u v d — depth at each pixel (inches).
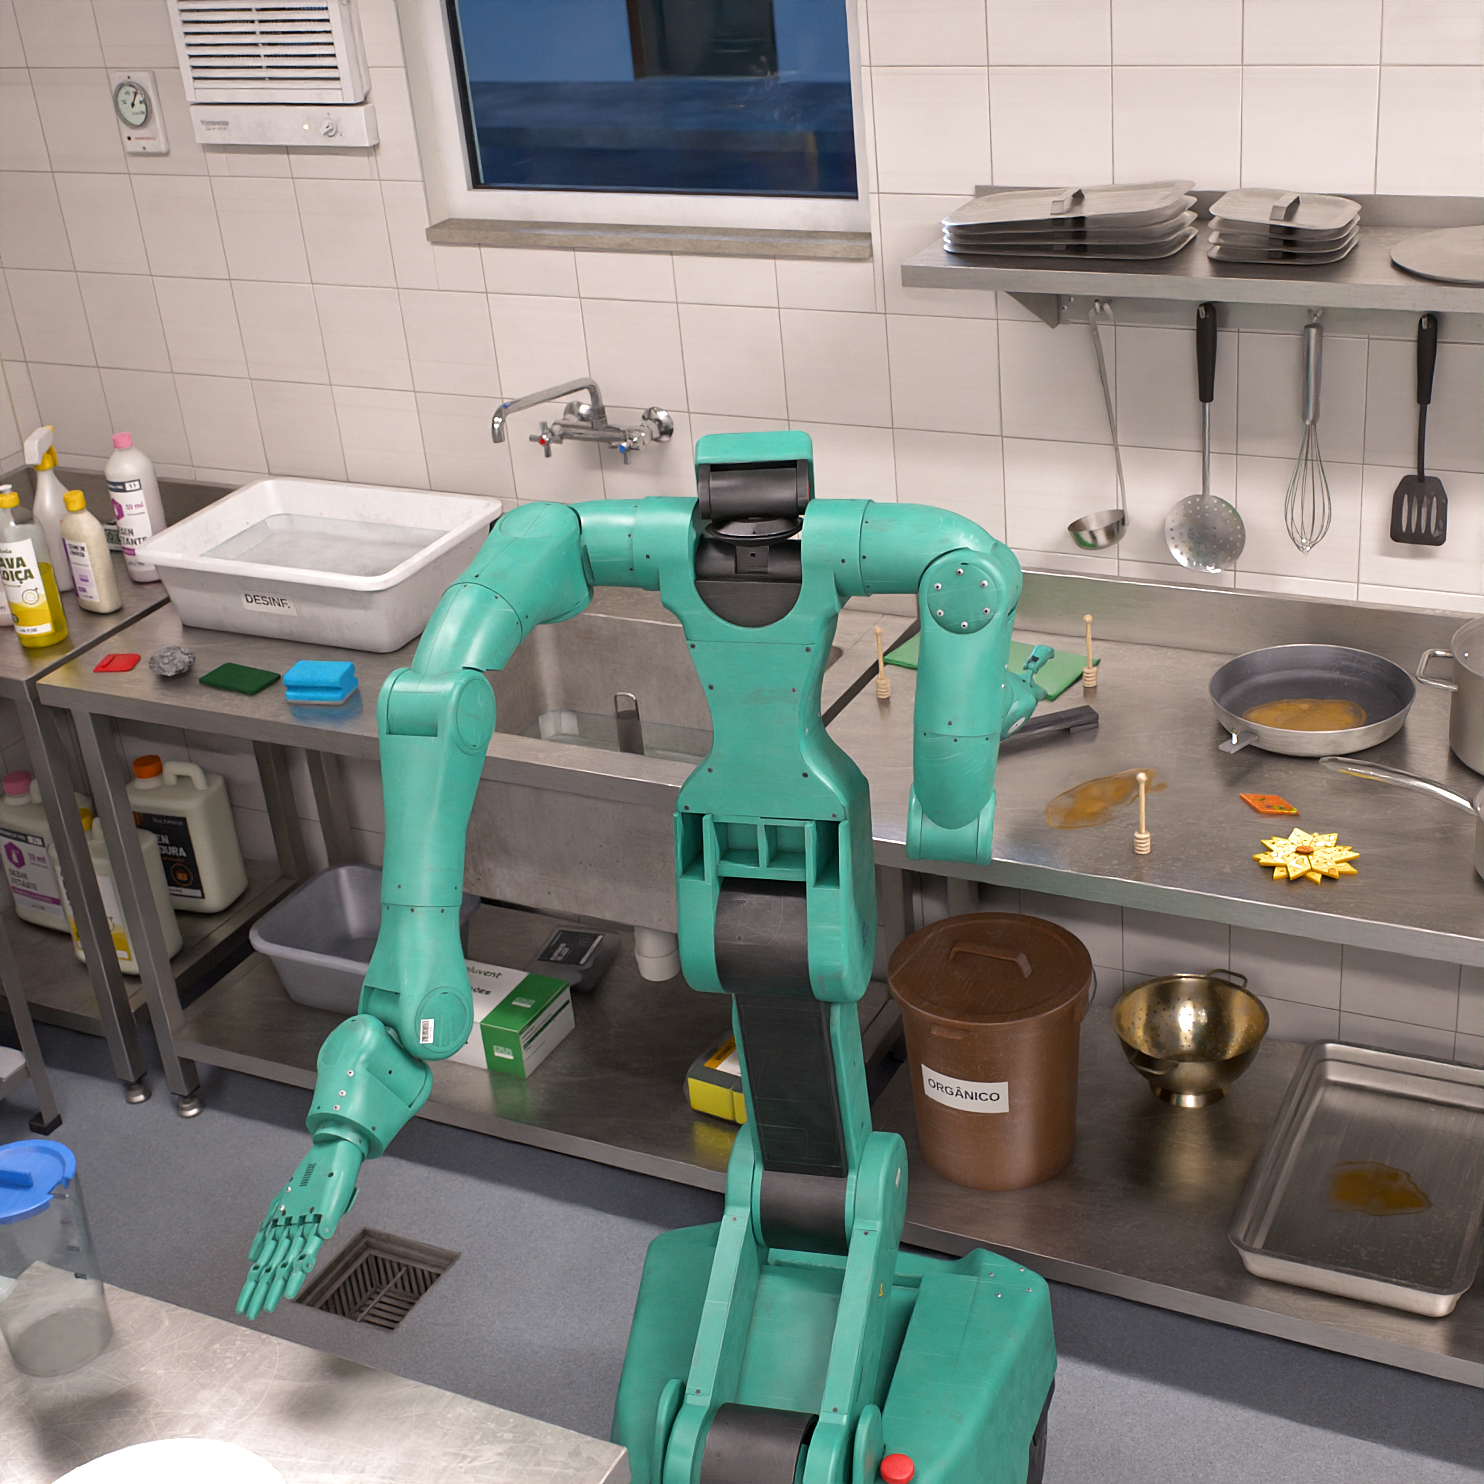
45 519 149.49
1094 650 129.04
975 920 128.63
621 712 132.62
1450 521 118.45
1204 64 113.37
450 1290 135.42
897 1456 99.02
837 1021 98.26
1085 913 141.12
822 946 93.56
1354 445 118.95
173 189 148.07
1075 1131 128.53
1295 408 119.51
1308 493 121.38
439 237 139.39
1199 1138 128.63
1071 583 129.57
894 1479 97.91
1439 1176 123.66
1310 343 115.26
